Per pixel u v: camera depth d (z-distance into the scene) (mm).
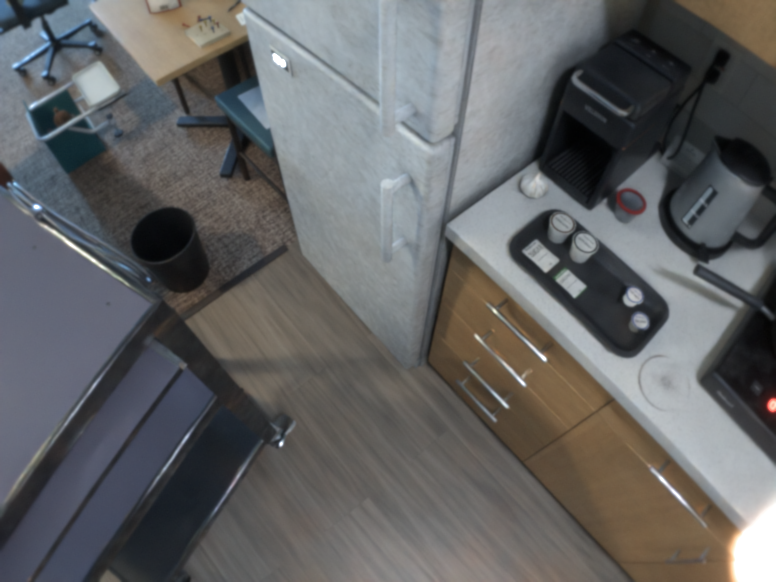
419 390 1751
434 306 1355
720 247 911
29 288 750
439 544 1503
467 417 1703
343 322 1879
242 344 1838
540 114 936
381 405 1727
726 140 818
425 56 636
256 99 1783
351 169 1054
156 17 1665
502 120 848
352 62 788
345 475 1613
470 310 1193
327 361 1805
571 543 1488
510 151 966
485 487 1587
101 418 738
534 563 1463
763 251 942
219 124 2349
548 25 716
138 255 1768
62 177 2265
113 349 700
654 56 792
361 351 1823
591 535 1496
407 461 1633
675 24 901
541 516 1535
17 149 2386
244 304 1917
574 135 1007
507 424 1440
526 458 1523
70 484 686
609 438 996
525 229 938
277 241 2055
